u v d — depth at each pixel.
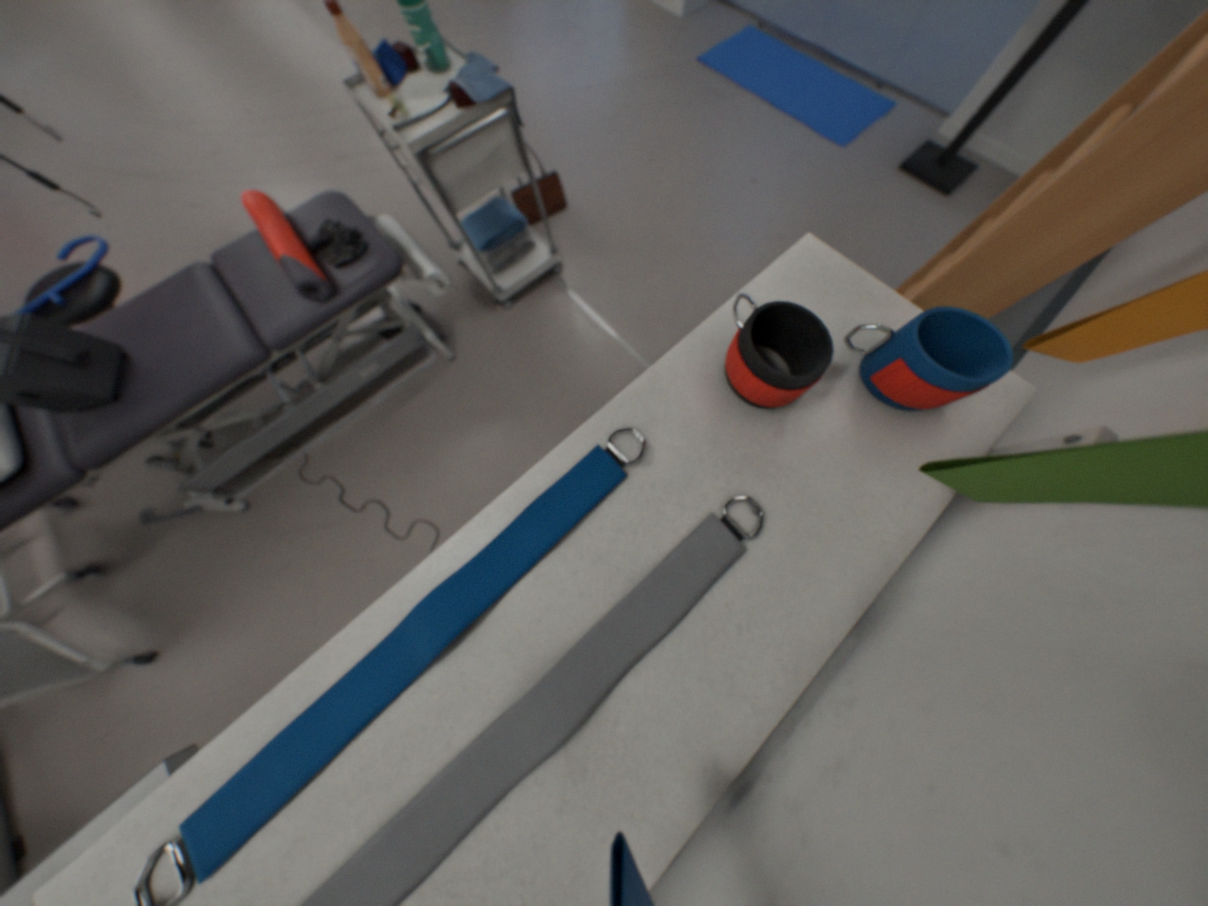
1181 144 0.328
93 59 2.668
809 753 0.242
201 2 2.914
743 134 2.227
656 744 0.260
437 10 2.794
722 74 2.434
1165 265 0.376
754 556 0.302
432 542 1.439
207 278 1.170
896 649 0.255
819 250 0.412
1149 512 0.198
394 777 0.257
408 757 0.261
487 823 0.247
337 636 0.288
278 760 0.256
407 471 1.541
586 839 0.243
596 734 0.263
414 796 0.253
